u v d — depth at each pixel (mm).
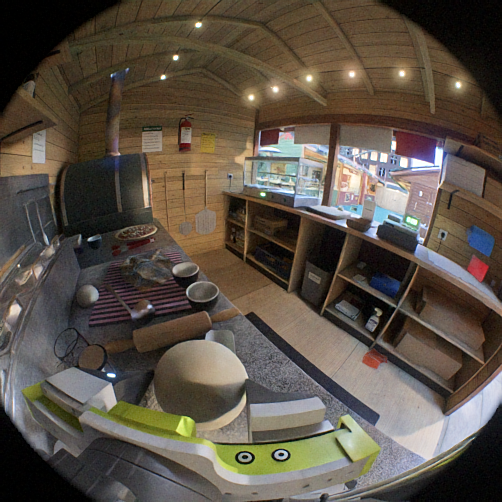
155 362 331
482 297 461
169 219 2253
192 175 2189
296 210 1628
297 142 1990
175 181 2084
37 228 483
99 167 904
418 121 796
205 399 98
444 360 738
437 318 806
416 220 1041
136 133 1497
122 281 572
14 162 210
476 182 455
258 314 1721
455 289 912
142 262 644
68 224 821
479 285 558
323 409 65
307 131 1821
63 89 395
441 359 765
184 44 523
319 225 1882
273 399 81
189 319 396
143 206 1159
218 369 117
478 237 599
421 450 335
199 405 95
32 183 397
